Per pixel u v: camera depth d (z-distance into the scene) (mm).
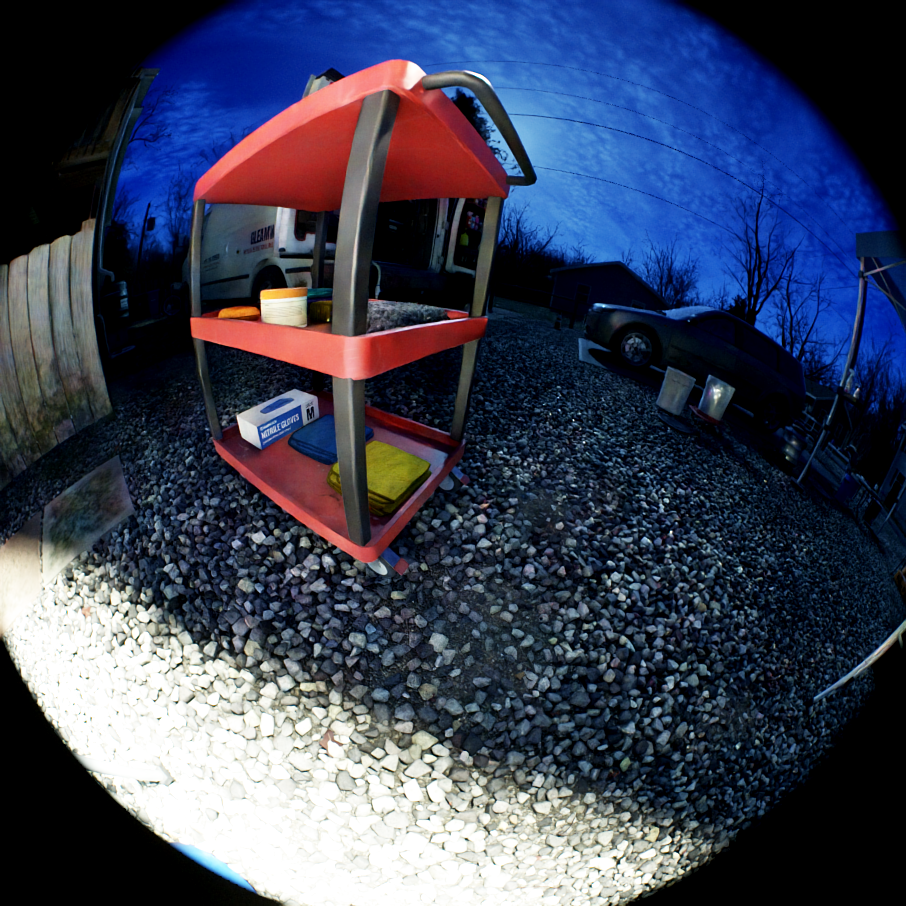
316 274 754
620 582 625
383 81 122
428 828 134
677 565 660
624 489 1015
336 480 602
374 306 438
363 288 262
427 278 2891
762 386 2480
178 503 581
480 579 617
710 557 701
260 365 1629
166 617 310
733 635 406
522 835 116
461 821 151
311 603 491
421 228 3121
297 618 445
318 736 257
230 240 2162
